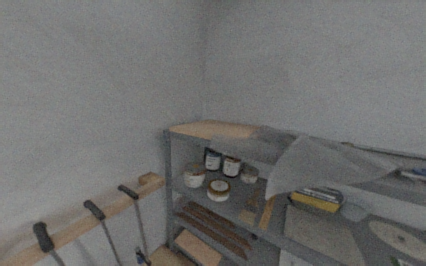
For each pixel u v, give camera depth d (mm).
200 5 530
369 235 429
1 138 259
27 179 303
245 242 587
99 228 484
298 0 436
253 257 544
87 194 417
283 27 478
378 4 362
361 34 394
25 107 269
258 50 541
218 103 718
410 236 432
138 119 474
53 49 275
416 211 455
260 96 593
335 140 507
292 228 417
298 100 527
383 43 378
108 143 418
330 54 440
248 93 616
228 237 617
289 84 524
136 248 659
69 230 324
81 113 342
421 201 216
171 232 775
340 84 451
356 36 400
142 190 475
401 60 372
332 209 508
